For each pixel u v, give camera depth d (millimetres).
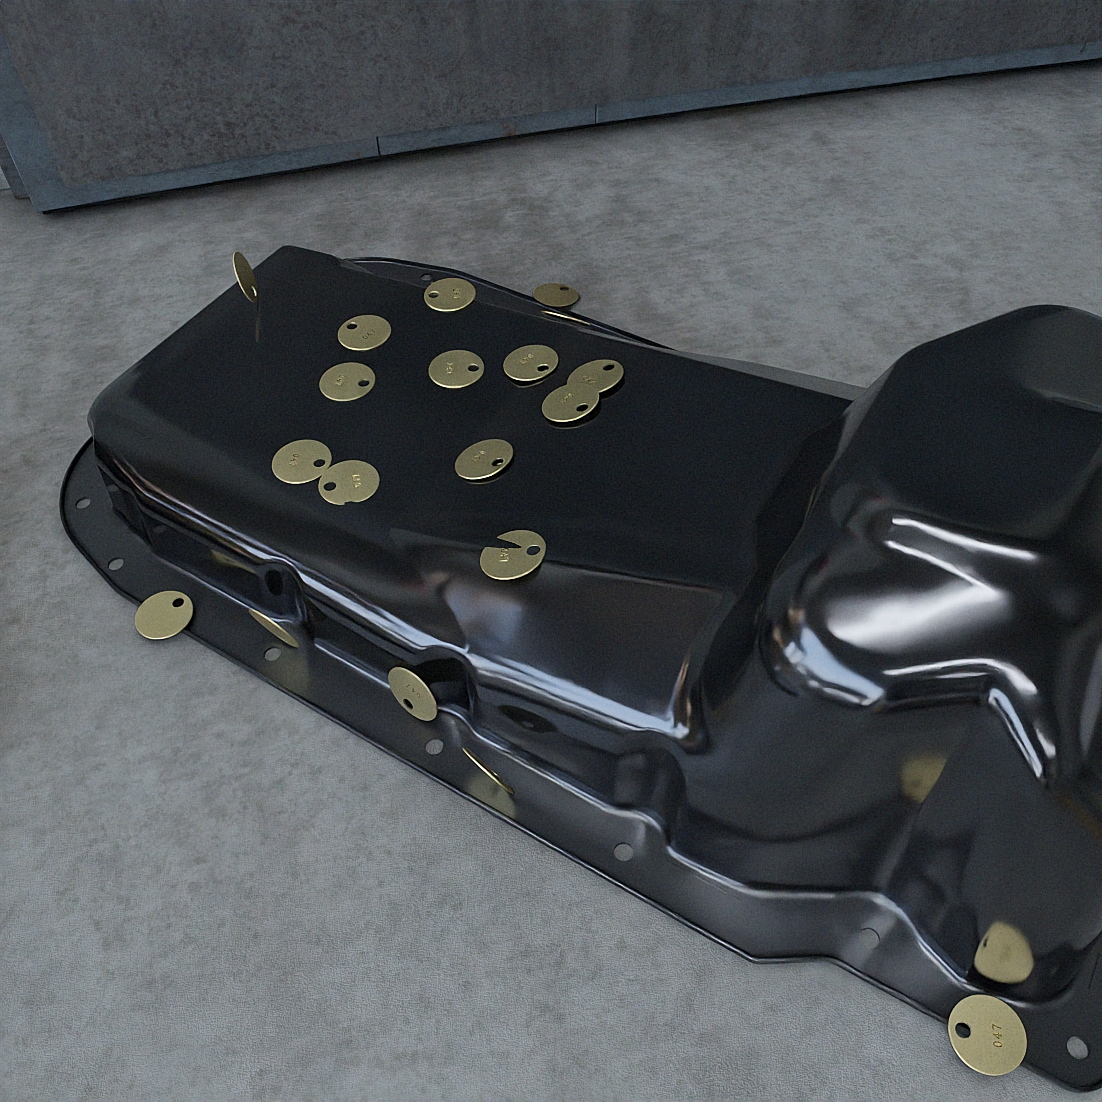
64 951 449
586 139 857
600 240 767
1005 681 345
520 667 465
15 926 457
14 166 806
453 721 515
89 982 441
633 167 828
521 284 736
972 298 714
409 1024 428
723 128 863
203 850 478
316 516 524
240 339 613
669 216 784
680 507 476
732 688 401
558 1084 412
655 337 696
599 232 773
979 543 356
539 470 521
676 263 747
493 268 749
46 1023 430
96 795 497
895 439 387
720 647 417
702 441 506
